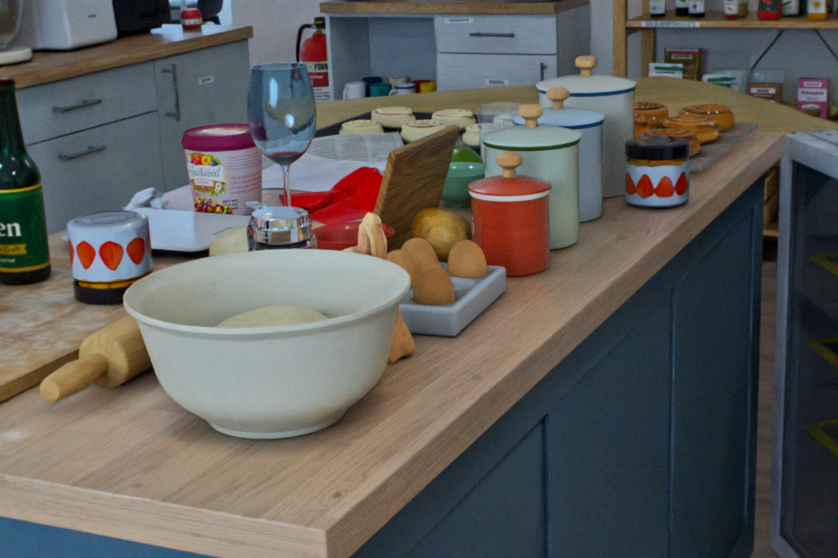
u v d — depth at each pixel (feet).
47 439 3.945
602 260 5.527
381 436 3.872
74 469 3.733
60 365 4.469
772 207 16.400
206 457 3.777
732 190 6.901
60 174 12.609
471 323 4.816
